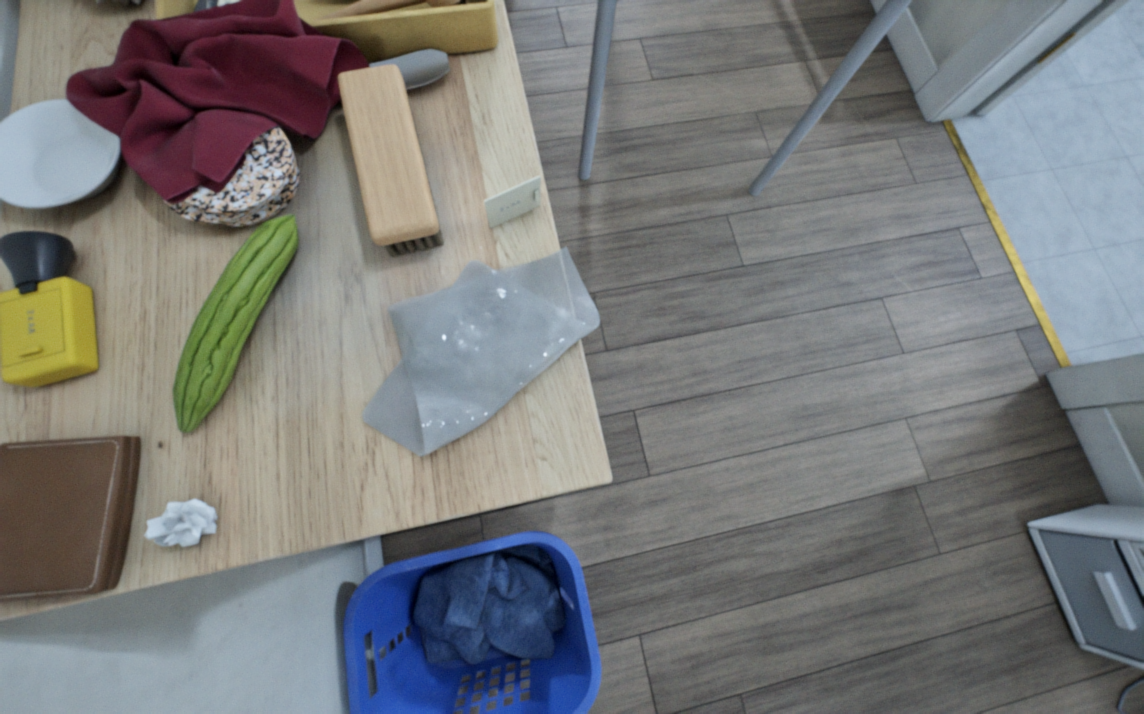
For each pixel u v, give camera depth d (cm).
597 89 101.7
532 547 101.2
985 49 126.2
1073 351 129.4
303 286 37.4
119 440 31.9
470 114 42.5
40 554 29.8
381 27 39.9
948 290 131.9
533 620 94.8
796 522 112.8
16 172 36.9
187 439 33.8
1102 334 131.4
